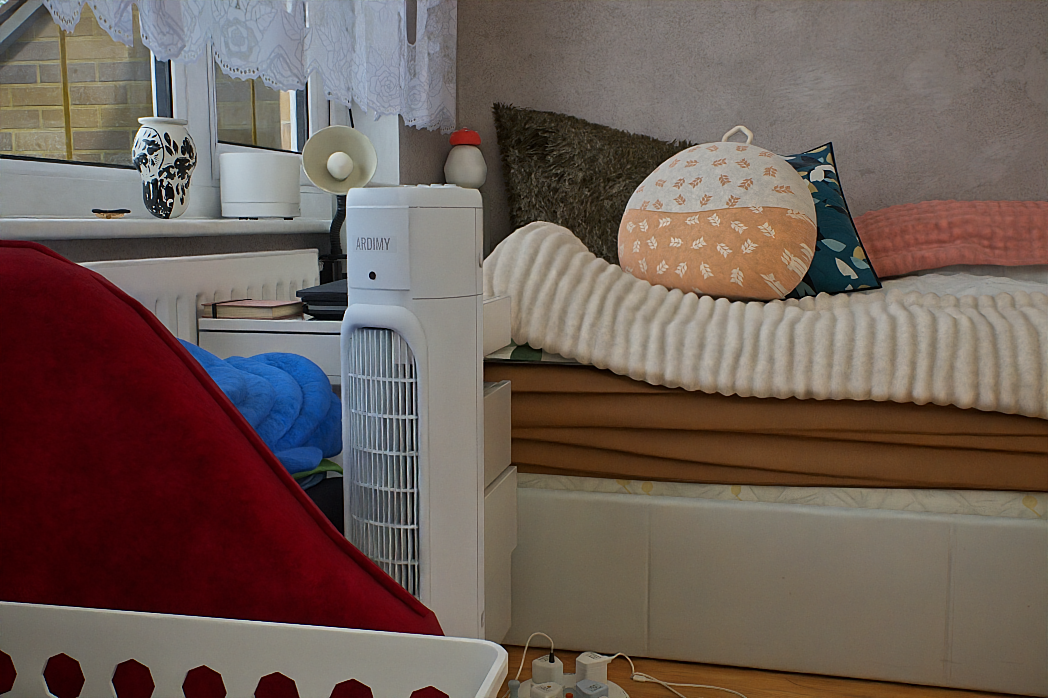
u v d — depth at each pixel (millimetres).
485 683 413
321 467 1219
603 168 2650
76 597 582
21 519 577
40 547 579
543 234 2046
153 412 567
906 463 1812
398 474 1000
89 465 572
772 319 1902
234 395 983
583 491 1931
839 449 1840
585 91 2840
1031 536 1737
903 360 1770
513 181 2717
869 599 1807
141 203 1663
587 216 2614
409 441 991
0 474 574
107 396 568
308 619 561
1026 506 1783
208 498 564
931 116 2654
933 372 1762
